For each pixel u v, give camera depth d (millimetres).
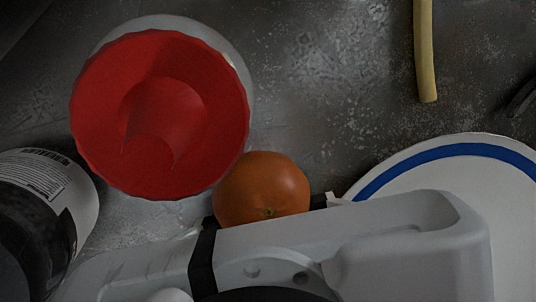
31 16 210
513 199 320
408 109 288
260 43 252
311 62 263
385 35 270
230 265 141
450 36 281
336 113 275
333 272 139
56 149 240
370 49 270
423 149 280
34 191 174
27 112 231
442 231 139
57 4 221
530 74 305
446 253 133
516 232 332
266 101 262
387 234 167
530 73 304
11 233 146
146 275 172
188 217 269
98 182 250
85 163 245
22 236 150
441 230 140
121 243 263
